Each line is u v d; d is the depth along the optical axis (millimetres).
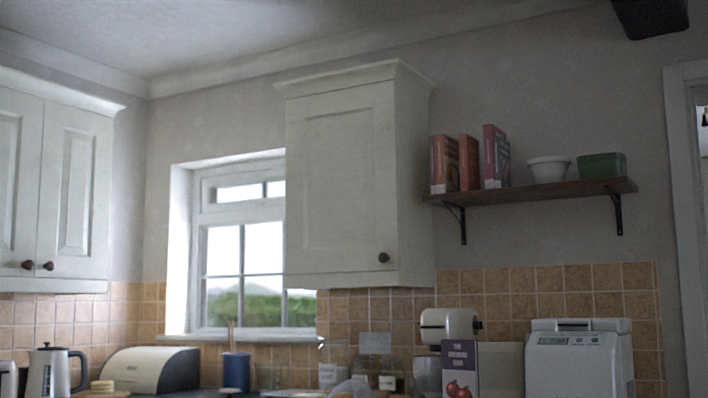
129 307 3477
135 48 3199
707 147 5355
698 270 2301
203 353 3302
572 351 2039
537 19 2712
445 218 2793
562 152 2597
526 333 2568
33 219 2702
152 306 3501
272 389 3083
